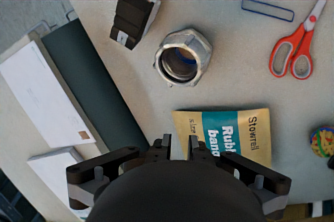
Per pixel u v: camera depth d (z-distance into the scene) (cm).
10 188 248.8
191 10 42.0
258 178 14.3
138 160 18.0
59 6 150.6
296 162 51.9
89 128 52.8
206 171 9.0
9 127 64.0
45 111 53.0
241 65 44.6
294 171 53.4
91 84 55.2
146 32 47.3
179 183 7.9
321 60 38.4
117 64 53.7
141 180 8.5
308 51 37.6
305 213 56.6
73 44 52.3
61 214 85.6
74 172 14.0
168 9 43.3
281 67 42.0
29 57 45.5
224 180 8.7
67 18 77.2
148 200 7.0
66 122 52.4
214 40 43.7
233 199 7.5
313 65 39.5
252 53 42.6
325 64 38.5
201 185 7.8
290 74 42.0
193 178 8.3
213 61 46.0
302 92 43.0
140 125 61.5
